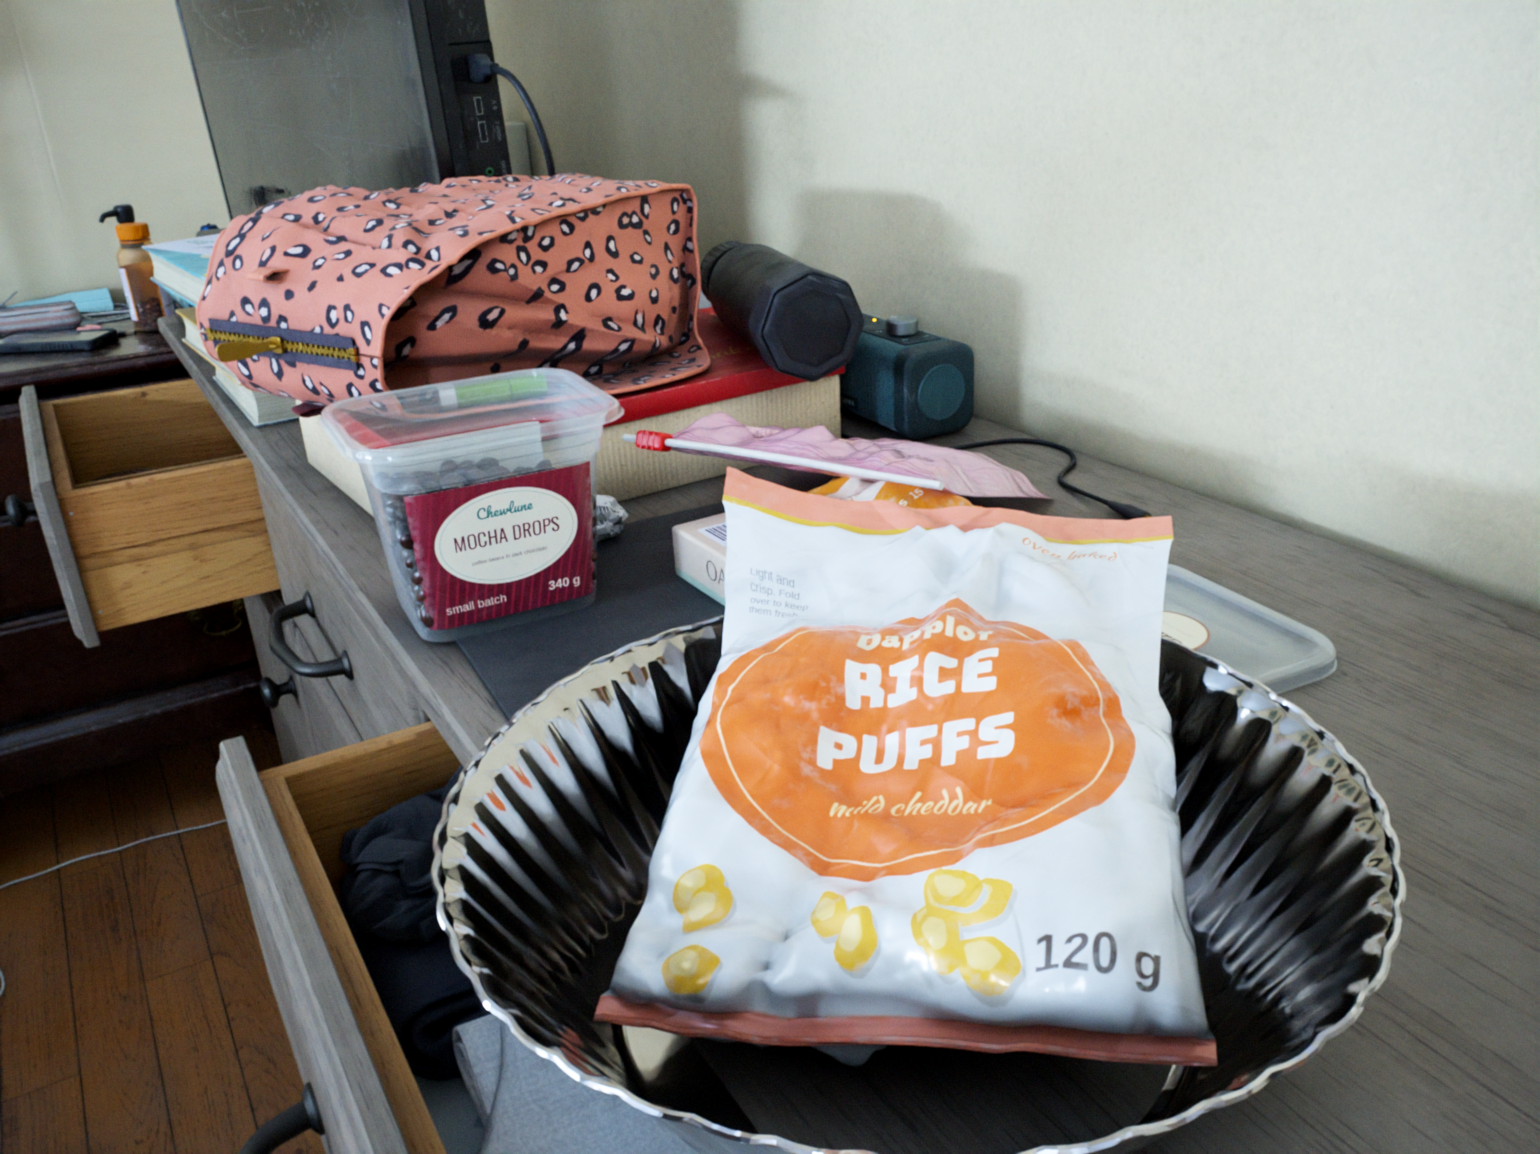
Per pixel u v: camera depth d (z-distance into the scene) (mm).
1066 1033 334
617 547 748
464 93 989
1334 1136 342
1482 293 634
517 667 611
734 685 416
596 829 431
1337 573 677
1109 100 814
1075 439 920
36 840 1939
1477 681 564
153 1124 1414
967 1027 340
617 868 433
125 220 1867
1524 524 645
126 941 1708
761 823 382
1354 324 701
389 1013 585
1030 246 911
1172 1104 353
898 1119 354
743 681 417
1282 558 699
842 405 983
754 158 1214
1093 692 395
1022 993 324
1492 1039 371
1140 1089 360
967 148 944
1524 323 620
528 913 376
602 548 748
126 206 1863
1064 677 400
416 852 604
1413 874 442
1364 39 655
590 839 428
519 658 620
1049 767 377
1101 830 350
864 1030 345
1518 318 622
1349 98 670
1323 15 672
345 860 649
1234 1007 363
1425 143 641
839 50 1053
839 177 1098
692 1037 386
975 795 380
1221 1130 345
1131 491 806
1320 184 698
